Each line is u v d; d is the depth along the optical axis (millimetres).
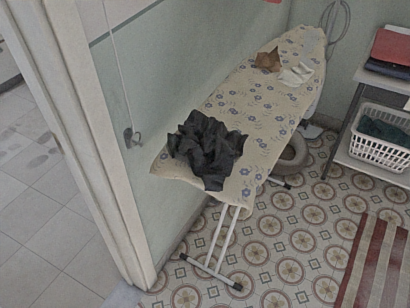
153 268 1615
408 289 1690
